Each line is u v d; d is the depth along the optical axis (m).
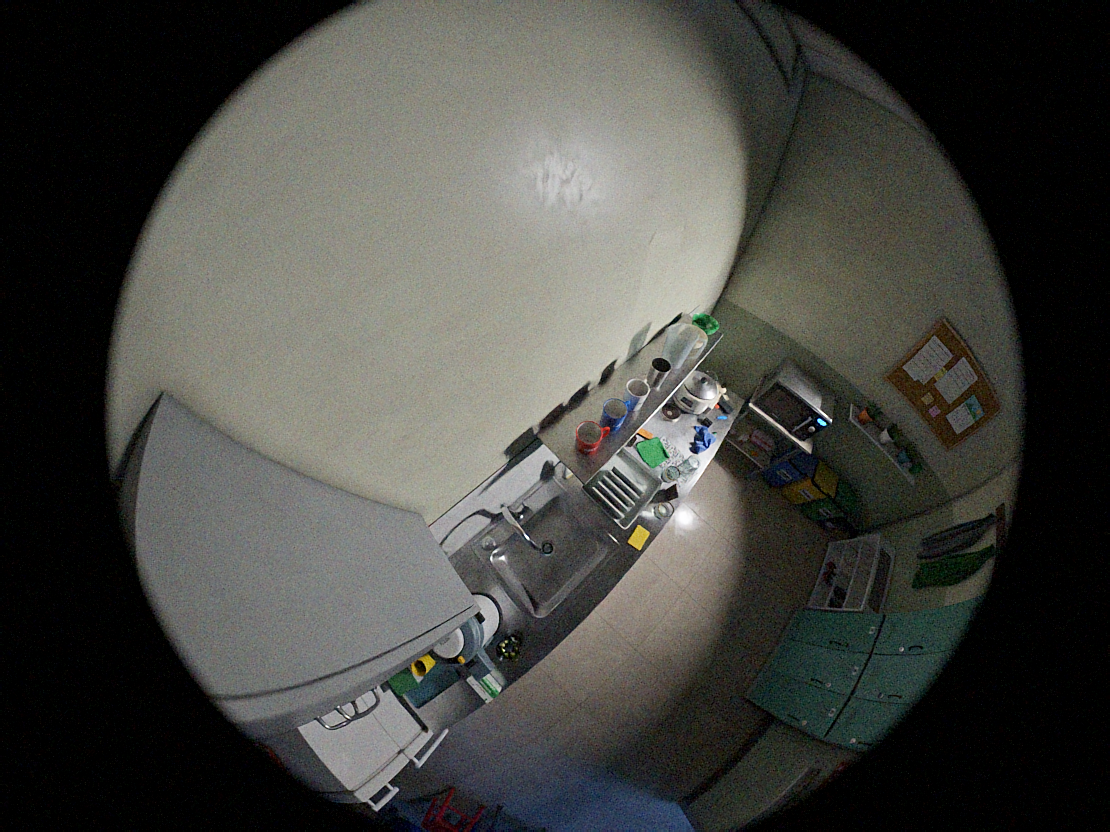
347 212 0.147
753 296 1.458
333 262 0.166
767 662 1.103
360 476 0.350
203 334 0.092
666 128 0.297
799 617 1.200
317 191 0.115
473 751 0.815
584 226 0.363
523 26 0.085
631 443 1.255
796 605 1.337
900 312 0.702
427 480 0.506
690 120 0.306
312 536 0.205
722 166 0.494
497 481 0.796
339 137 0.095
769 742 0.567
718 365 2.049
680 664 1.227
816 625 0.999
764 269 1.286
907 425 0.887
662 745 0.845
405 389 0.327
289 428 0.214
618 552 0.979
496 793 0.564
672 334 1.075
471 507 0.776
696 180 0.469
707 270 1.006
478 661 0.551
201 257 0.061
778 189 0.902
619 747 0.871
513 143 0.200
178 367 0.076
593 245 0.410
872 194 0.499
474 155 0.187
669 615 1.446
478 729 0.942
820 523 1.694
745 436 1.852
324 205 0.128
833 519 1.550
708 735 0.835
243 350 0.135
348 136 0.100
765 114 0.407
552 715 1.048
